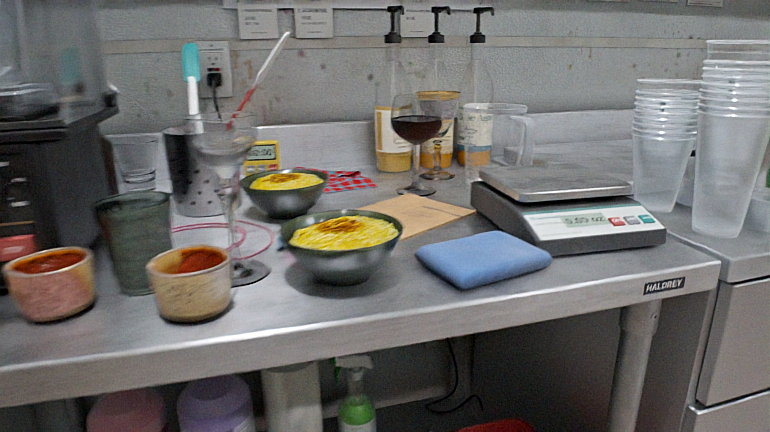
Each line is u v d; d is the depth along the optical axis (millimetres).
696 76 1390
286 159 1102
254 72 1071
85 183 647
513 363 1198
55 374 423
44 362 420
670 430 733
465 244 614
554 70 1263
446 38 1162
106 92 701
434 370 1430
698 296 666
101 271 602
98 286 562
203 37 1024
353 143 1133
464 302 519
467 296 530
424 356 1406
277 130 1079
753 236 684
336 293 541
